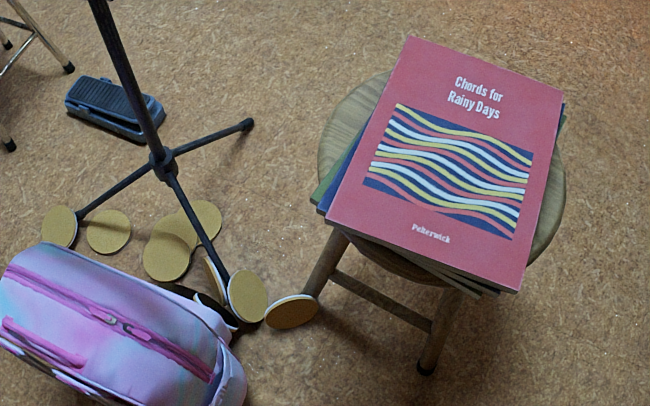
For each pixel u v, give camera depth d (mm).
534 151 633
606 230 1143
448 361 1007
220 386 765
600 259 1110
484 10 1442
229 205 1145
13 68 1313
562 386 983
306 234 1121
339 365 1000
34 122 1232
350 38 1370
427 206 596
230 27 1379
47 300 590
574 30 1429
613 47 1410
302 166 1193
